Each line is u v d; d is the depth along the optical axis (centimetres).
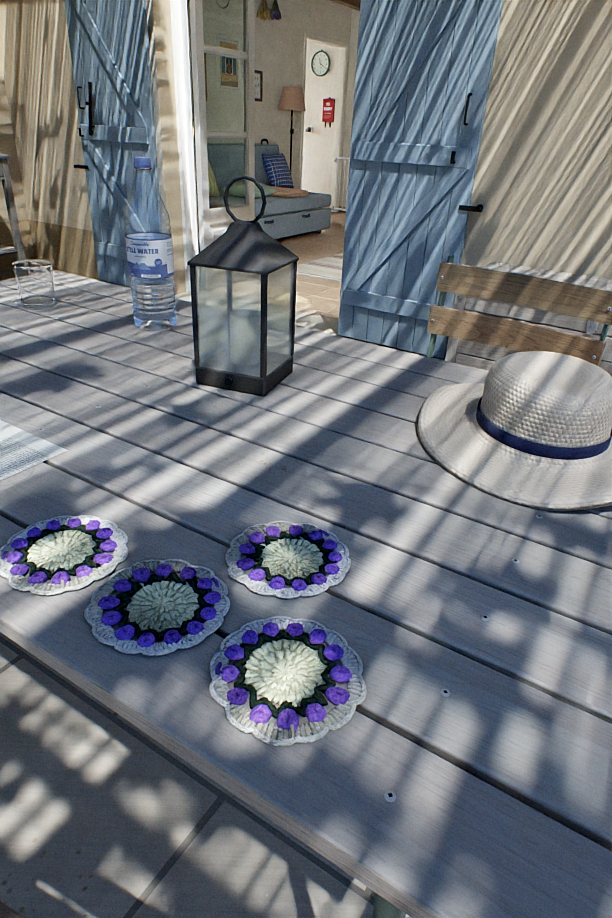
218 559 58.9
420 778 39.9
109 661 47.3
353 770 40.2
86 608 51.6
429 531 64.6
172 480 71.5
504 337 139.1
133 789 113.9
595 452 75.6
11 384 94.6
